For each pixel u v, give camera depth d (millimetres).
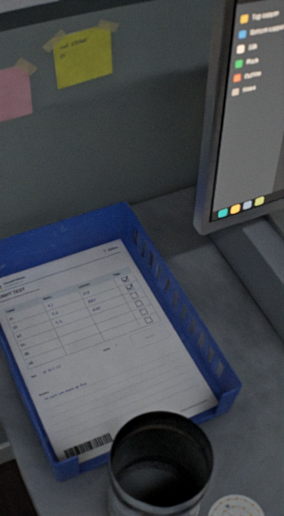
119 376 832
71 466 710
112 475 604
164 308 904
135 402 809
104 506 724
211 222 740
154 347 863
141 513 601
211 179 692
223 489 743
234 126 653
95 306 901
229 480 751
